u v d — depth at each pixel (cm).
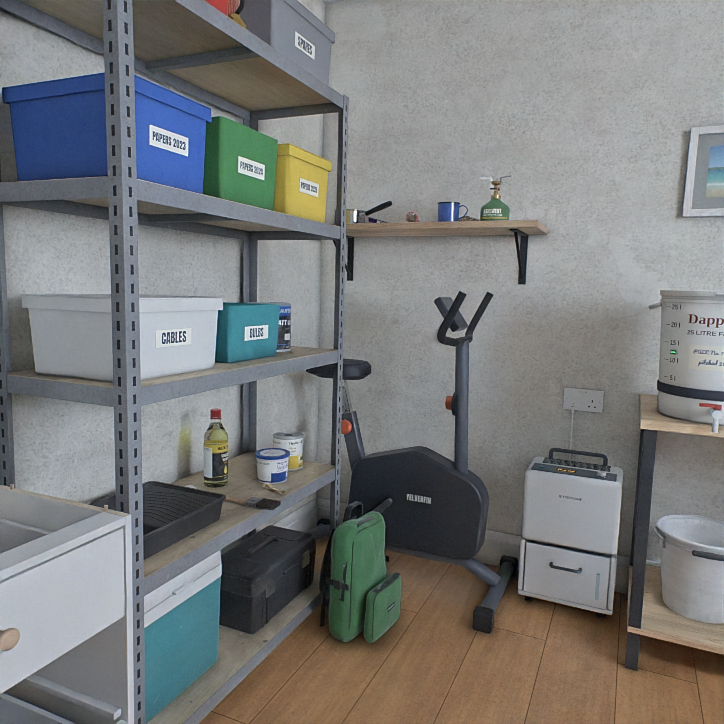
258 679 181.0
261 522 174.2
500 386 252.9
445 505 230.8
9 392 138.6
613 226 229.3
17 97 131.2
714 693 181.4
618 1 221.4
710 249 217.3
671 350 182.8
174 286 194.0
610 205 229.0
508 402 252.2
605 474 216.2
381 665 189.2
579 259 235.4
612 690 180.9
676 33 215.1
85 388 128.6
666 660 196.7
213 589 167.5
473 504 226.2
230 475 204.9
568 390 241.1
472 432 259.9
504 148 242.7
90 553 113.8
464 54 245.4
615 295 231.4
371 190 267.6
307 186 187.7
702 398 176.3
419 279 262.7
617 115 225.1
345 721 164.7
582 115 229.9
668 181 220.5
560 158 234.5
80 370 133.5
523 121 238.7
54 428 157.5
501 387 252.8
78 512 126.3
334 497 221.5
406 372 269.5
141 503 129.7
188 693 159.3
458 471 229.8
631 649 190.5
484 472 259.5
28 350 149.1
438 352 262.5
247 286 226.4
